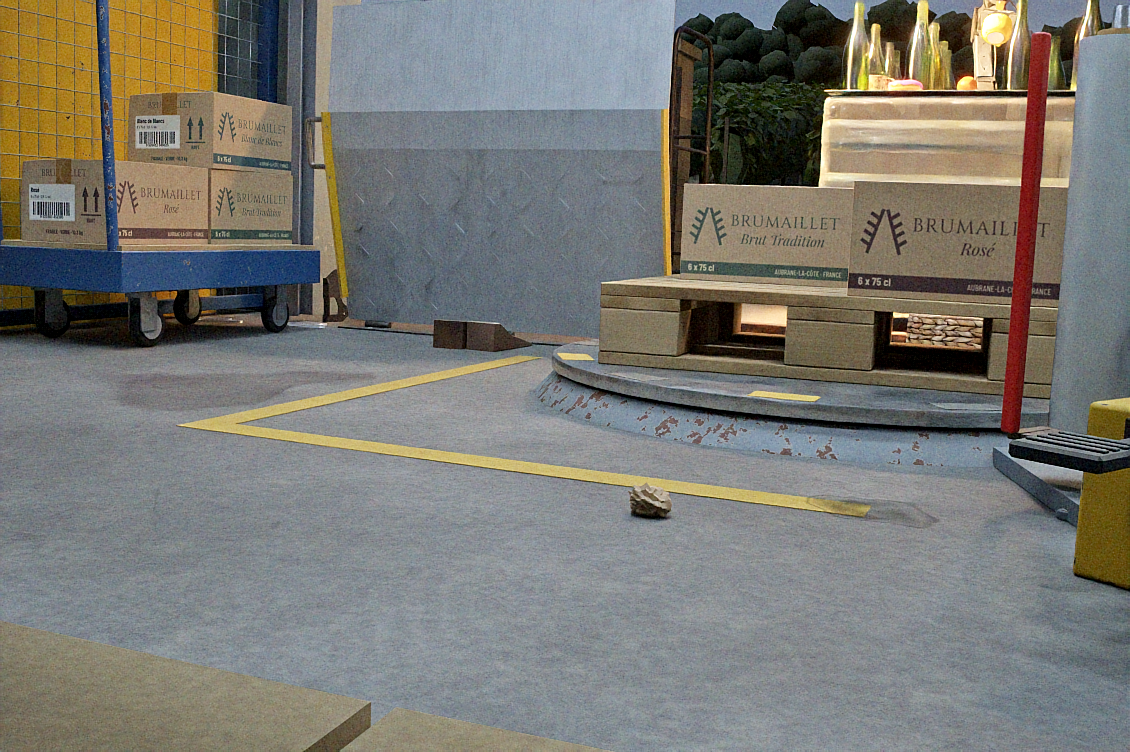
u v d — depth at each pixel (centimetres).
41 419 166.3
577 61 282.2
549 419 184.2
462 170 300.1
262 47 360.3
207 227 280.5
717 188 219.8
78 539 106.1
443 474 140.7
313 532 112.2
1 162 282.1
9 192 285.3
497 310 309.4
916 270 181.1
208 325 319.4
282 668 77.7
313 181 362.6
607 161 283.0
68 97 299.9
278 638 83.3
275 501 123.8
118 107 316.7
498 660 80.9
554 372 213.6
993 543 117.5
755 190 217.4
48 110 284.9
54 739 20.9
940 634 89.4
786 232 216.3
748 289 193.5
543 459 152.2
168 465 139.4
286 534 111.1
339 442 157.7
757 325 336.3
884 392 176.1
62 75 297.3
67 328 276.8
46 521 111.7
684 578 102.0
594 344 232.0
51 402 181.6
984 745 69.5
